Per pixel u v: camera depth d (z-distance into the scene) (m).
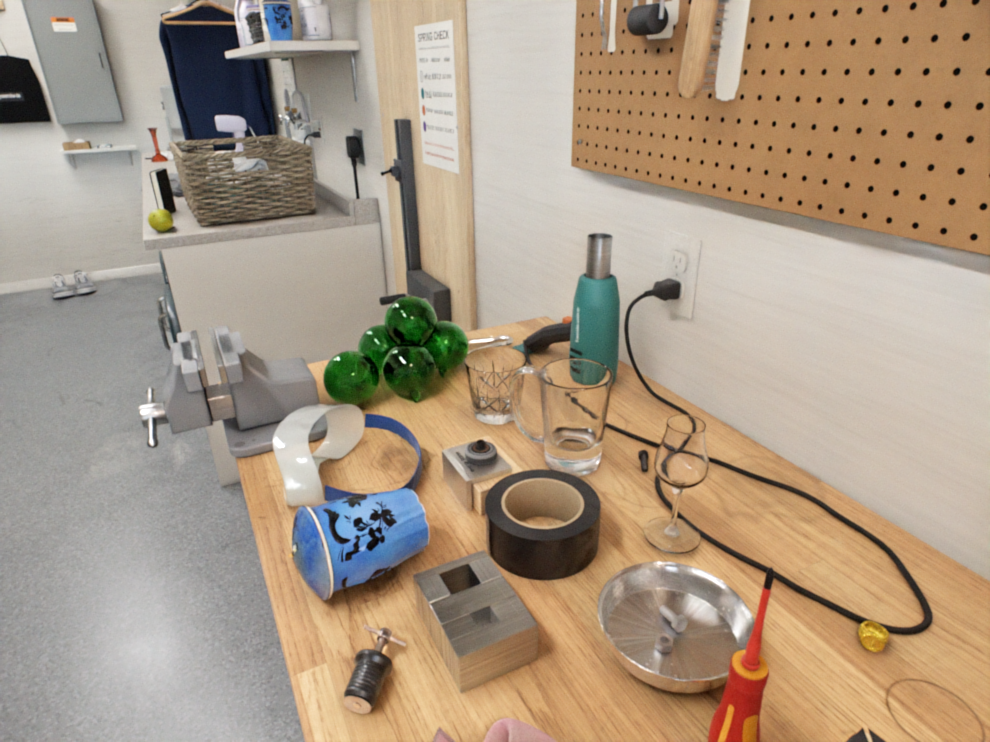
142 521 2.120
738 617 0.530
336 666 0.523
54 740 1.427
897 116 0.577
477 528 0.676
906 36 0.556
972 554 0.622
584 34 0.950
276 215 2.103
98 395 2.958
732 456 0.791
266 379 0.826
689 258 0.876
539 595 0.589
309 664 0.525
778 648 0.531
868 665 0.514
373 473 0.771
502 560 0.616
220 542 2.018
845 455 0.727
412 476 0.727
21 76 3.934
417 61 1.540
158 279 4.606
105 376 3.143
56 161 4.221
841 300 0.690
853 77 0.605
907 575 0.596
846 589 0.589
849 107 0.614
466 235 1.503
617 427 0.847
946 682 0.499
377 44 1.771
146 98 4.310
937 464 0.634
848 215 0.639
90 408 2.844
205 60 3.201
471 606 0.526
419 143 1.647
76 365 3.268
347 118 2.274
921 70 0.551
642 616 0.549
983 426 0.588
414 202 1.756
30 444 2.575
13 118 3.995
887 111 0.583
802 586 0.593
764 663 0.405
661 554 0.635
